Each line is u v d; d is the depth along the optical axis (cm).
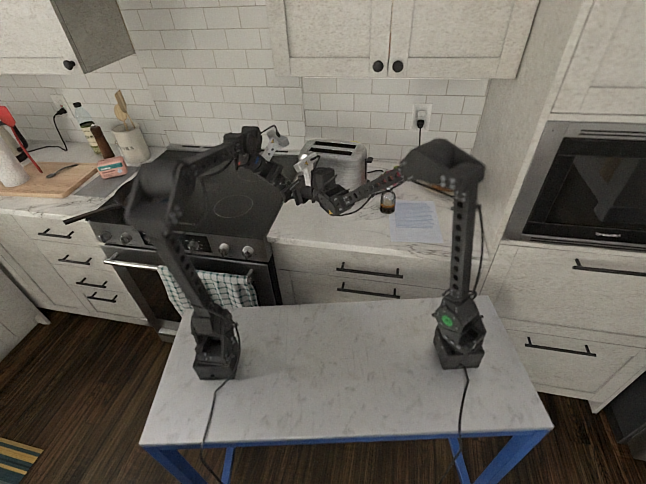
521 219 101.2
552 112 81.6
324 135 161.9
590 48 71.8
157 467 151.6
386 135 155.6
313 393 87.4
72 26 124.7
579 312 121.4
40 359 195.4
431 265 120.6
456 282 79.3
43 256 170.6
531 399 83.6
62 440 162.1
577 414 159.2
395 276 121.8
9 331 191.1
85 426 166.3
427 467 146.4
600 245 101.3
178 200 61.4
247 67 148.8
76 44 126.9
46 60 131.0
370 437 81.0
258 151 109.5
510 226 103.5
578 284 113.5
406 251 115.5
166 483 146.8
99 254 159.2
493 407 82.6
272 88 152.5
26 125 196.3
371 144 159.9
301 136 164.7
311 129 161.3
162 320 176.6
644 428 135.1
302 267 135.5
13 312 192.1
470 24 96.8
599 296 114.9
